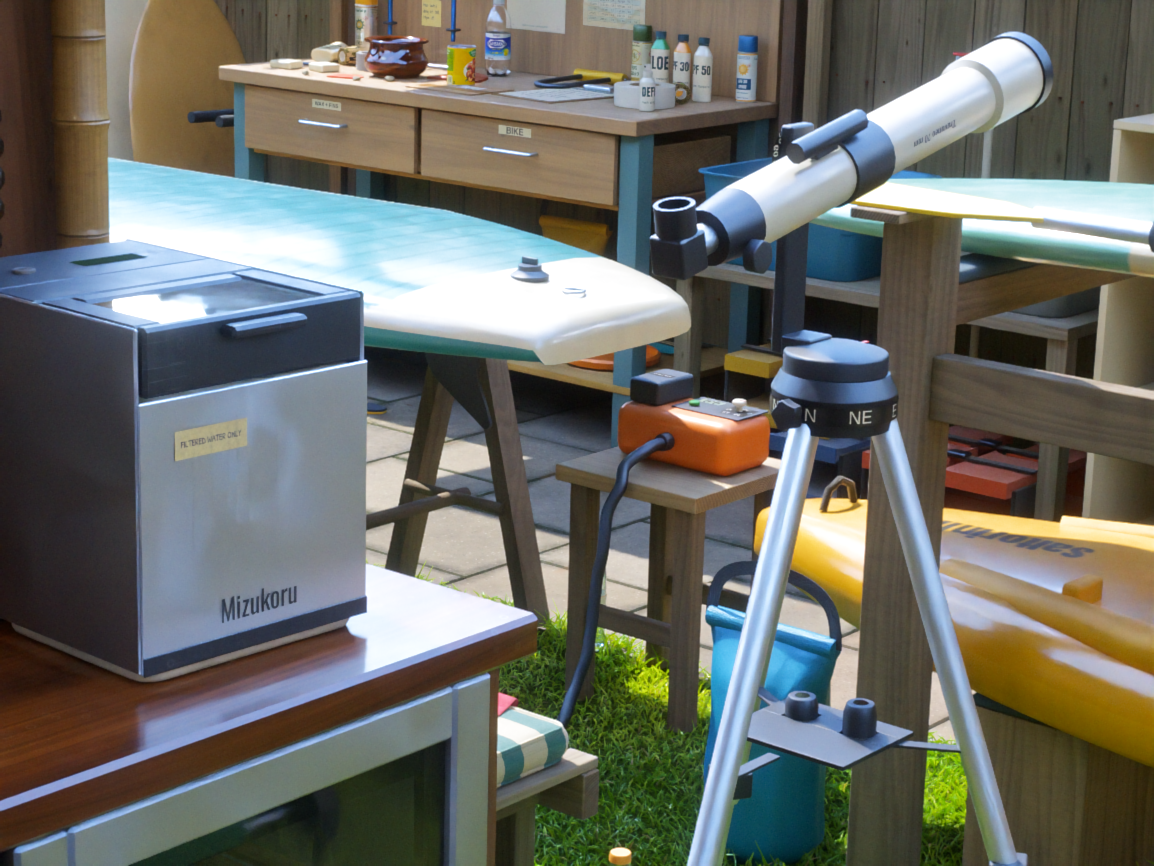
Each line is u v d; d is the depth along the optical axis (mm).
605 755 4331
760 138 6471
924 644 3536
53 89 2423
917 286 3379
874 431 2686
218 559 2043
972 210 3271
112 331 1958
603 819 4060
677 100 6377
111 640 2029
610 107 6270
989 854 2818
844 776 4254
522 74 6948
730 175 5942
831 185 2586
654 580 4725
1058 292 3677
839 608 3872
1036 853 3739
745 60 6406
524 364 6463
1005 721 3733
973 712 2781
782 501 2680
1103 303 5250
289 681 2043
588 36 6821
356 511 2151
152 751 1893
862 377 2671
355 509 2149
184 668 2044
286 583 2105
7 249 2455
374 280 4165
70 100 2415
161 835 1935
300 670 2069
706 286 6758
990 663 3579
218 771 1954
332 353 2094
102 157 2443
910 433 3428
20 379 2056
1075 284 3713
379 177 7409
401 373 7113
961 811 4134
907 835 3600
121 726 1935
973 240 3476
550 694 4594
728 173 6105
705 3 6548
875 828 3587
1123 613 3536
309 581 2125
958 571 3690
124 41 7448
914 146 2696
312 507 2111
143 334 1944
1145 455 3224
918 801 3607
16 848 1827
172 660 2025
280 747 2002
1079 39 5909
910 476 2731
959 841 4014
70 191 2438
